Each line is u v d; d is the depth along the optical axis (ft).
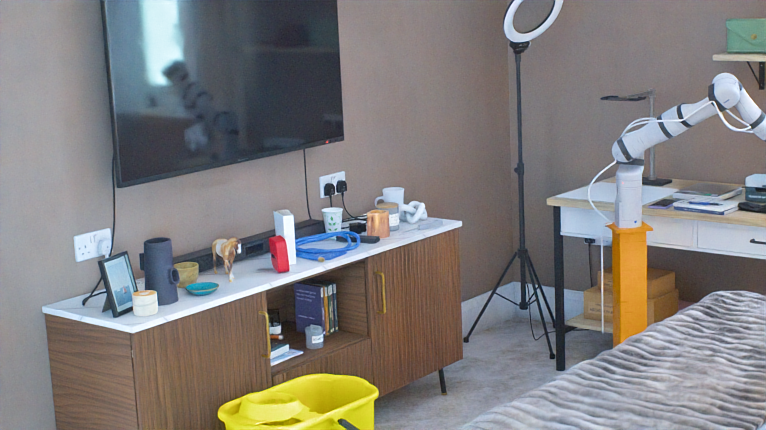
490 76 19.480
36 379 13.486
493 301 20.028
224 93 14.672
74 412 13.380
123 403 12.813
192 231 15.015
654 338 11.104
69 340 13.196
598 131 19.042
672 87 18.152
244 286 13.795
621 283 15.325
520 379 17.558
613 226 15.332
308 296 15.525
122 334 12.613
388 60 17.539
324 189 16.696
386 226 15.817
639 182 15.150
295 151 16.260
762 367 10.326
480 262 19.743
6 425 13.247
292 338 15.484
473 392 17.129
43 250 13.401
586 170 19.297
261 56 15.080
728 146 17.783
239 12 14.736
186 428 13.176
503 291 20.254
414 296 15.990
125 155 13.635
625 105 18.677
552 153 19.622
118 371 12.766
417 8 17.929
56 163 13.425
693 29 17.788
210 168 14.617
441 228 16.270
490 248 19.922
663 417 9.311
